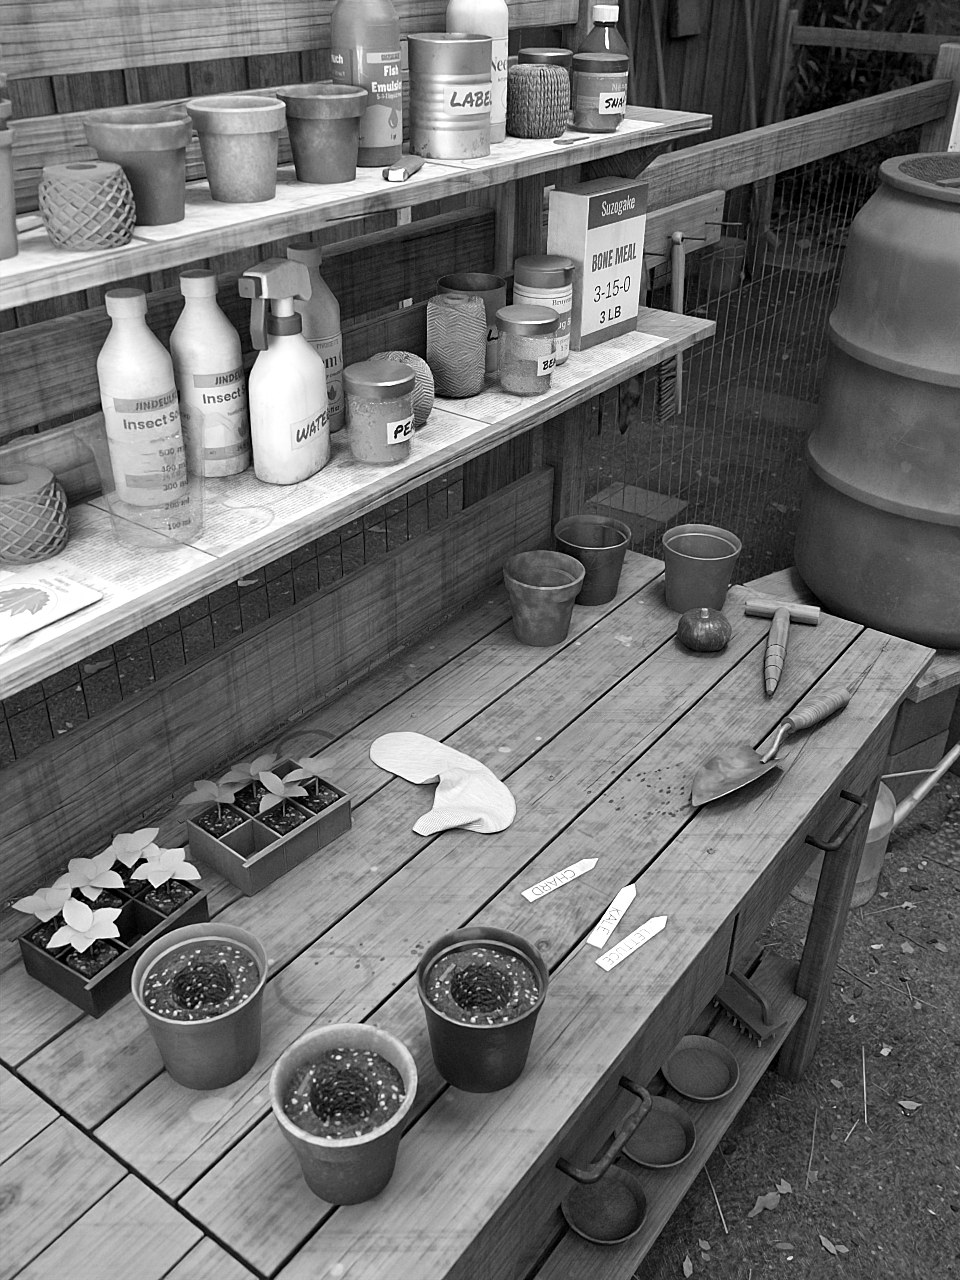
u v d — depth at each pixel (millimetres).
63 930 1059
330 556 3692
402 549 1567
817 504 2502
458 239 1616
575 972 1133
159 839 1283
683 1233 1820
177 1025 950
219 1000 1040
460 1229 910
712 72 6090
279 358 1104
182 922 1137
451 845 1283
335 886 1227
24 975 1118
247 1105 1001
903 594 2390
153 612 963
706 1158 1715
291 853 1237
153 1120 987
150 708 1273
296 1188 937
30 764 1164
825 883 1830
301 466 1151
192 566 1011
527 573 1655
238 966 1026
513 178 1230
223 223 961
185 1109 997
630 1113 1759
